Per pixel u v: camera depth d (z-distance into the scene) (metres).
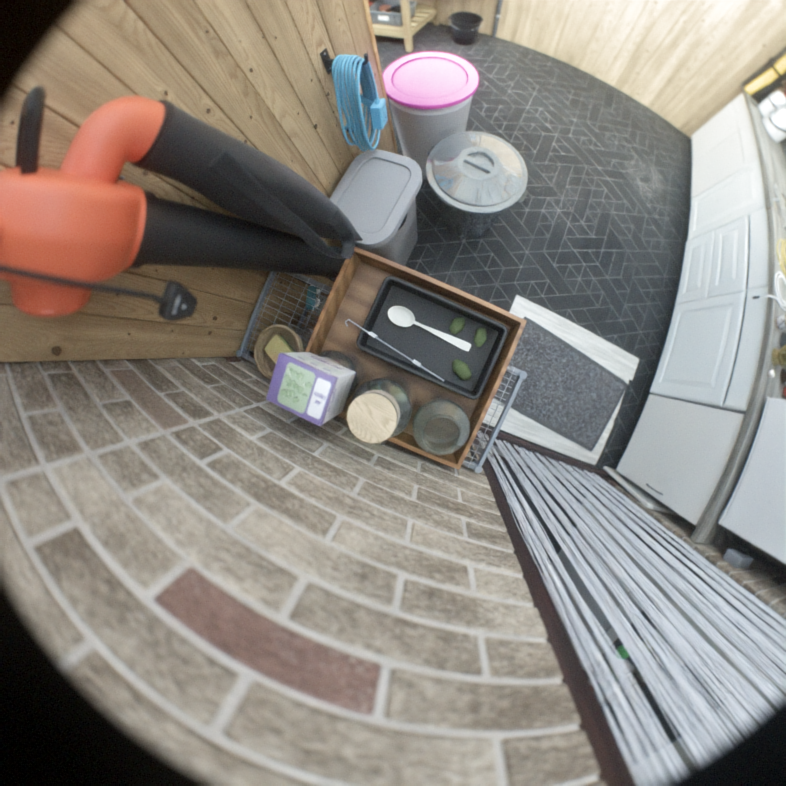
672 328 1.534
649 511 1.080
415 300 0.858
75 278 0.143
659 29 0.904
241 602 0.179
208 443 0.399
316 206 0.511
